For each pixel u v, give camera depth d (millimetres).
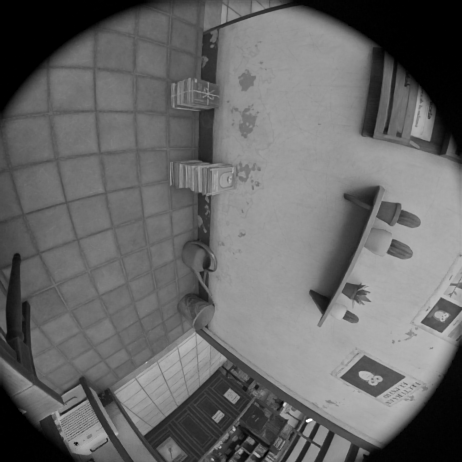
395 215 513
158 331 1586
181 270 1525
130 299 1221
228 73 821
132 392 1610
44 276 732
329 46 484
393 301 687
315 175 770
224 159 1075
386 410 812
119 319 1200
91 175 760
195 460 1999
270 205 987
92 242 886
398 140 442
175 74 820
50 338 827
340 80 531
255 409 2773
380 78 427
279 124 782
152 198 1074
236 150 997
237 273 1361
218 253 1426
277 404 6840
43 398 224
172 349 1880
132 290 1209
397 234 608
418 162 468
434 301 546
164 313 1559
